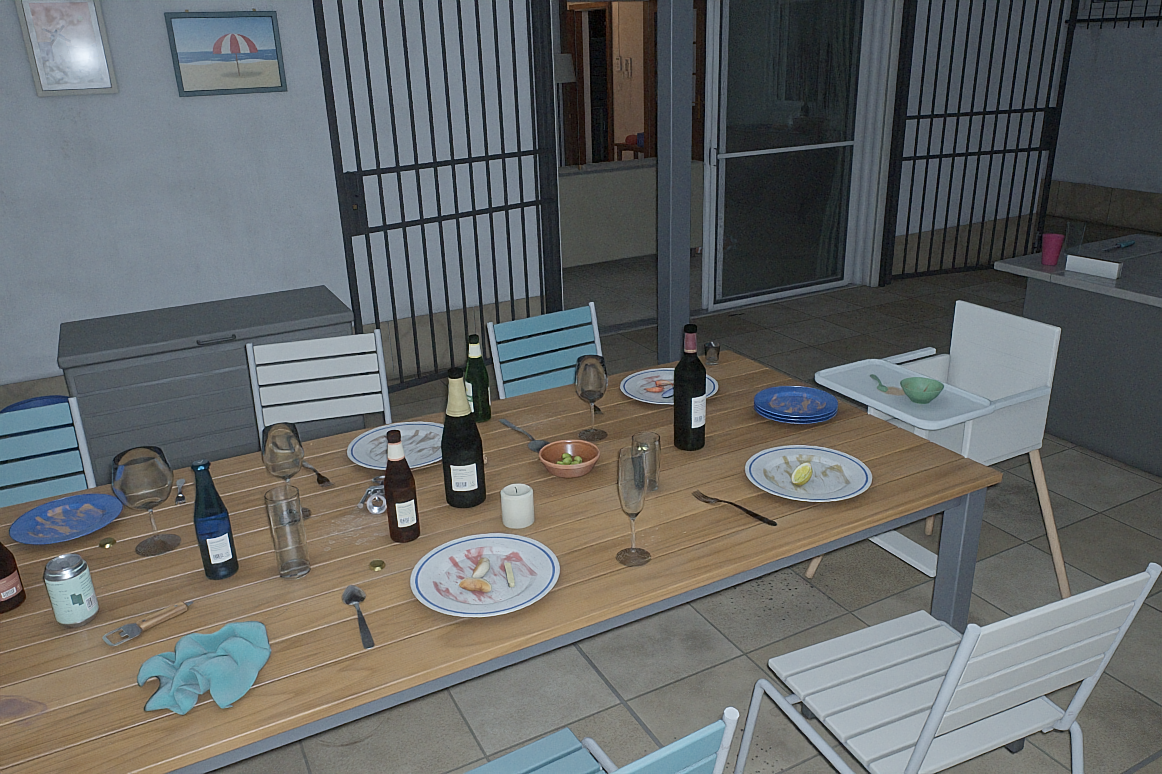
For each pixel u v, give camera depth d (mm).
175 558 1730
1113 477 3497
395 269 4635
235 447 3897
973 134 6293
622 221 6740
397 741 2289
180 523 1859
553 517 1832
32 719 1320
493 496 1926
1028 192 6751
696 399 2057
